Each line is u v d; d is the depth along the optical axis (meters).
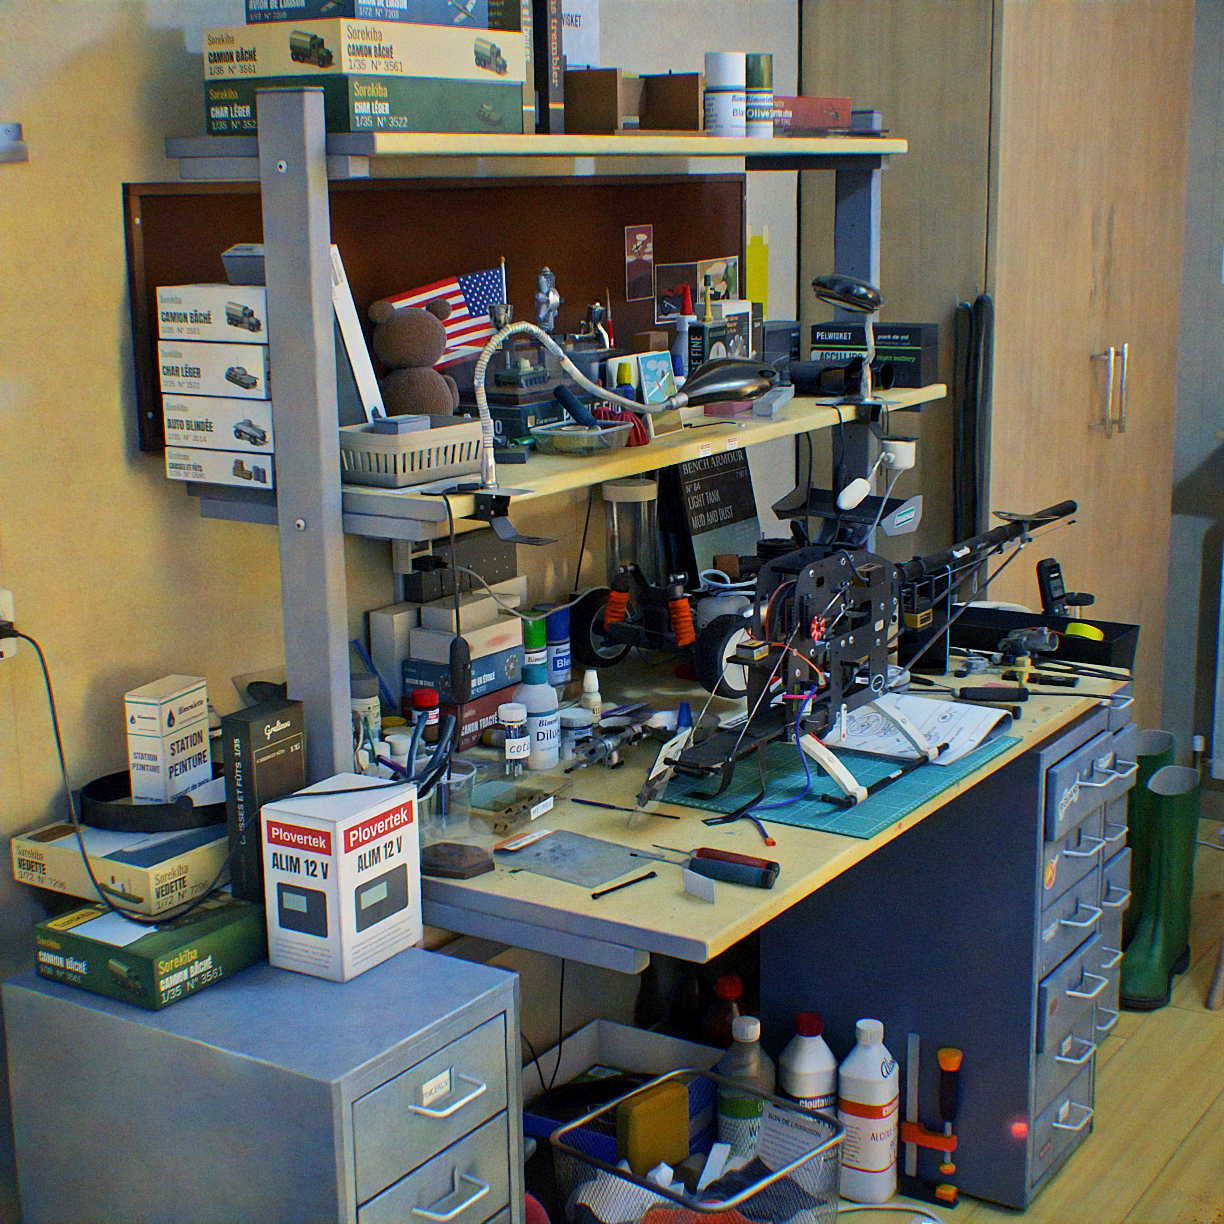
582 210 2.853
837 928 2.891
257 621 2.384
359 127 1.967
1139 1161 2.972
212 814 2.075
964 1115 2.836
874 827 2.192
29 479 2.068
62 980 1.938
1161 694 4.528
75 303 2.094
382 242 2.489
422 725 2.215
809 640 2.290
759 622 2.295
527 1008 2.976
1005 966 2.754
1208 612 4.432
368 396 2.150
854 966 2.888
